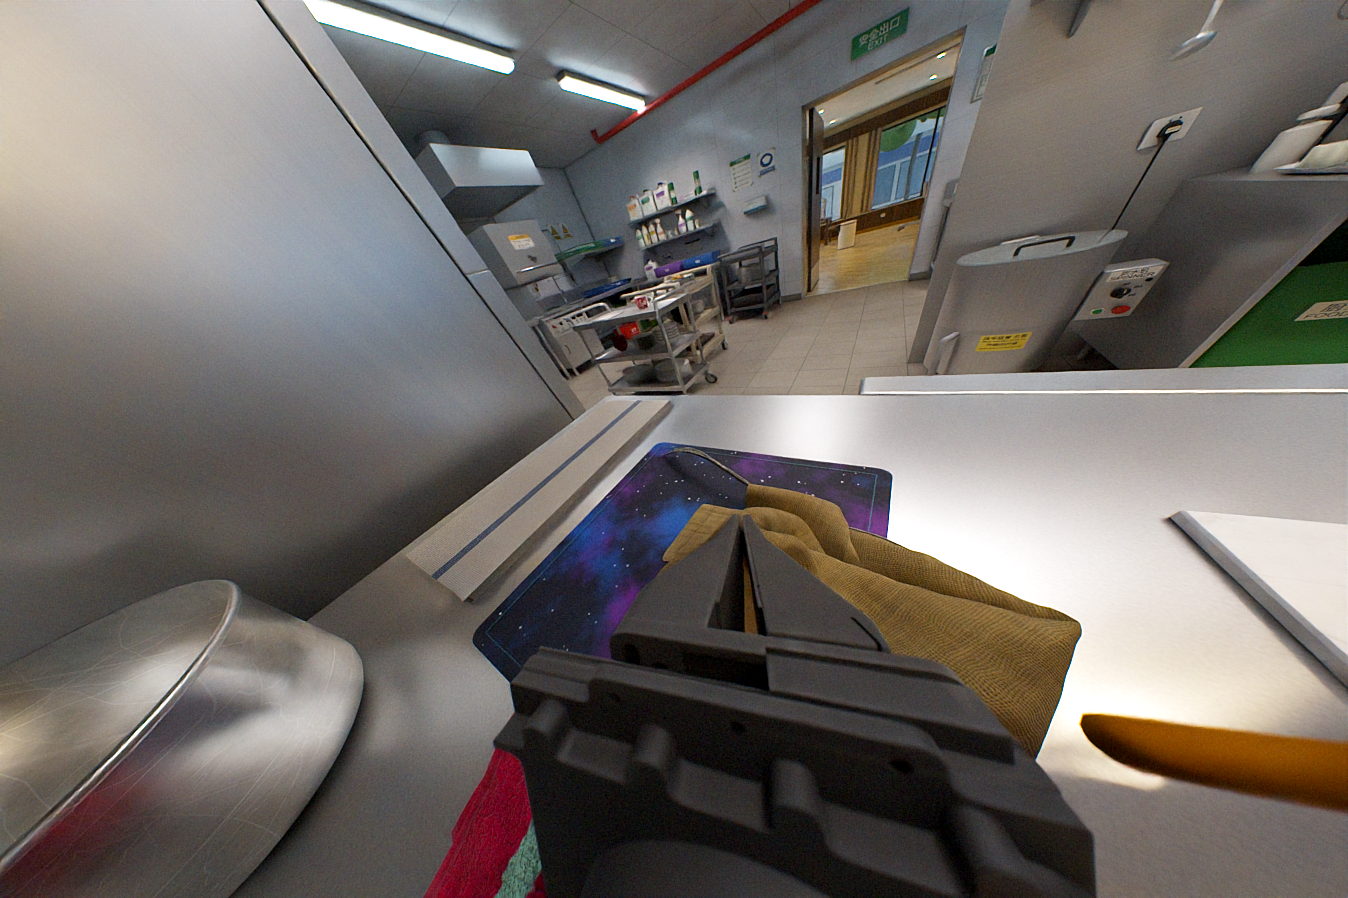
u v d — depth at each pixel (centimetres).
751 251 316.5
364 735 16.9
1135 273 102.5
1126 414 21.3
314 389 29.6
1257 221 81.9
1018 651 10.5
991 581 15.2
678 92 270.8
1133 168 107.3
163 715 10.4
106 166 20.4
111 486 22.0
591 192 404.7
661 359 270.7
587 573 21.9
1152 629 12.4
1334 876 7.8
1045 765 10.4
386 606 24.7
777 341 284.8
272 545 28.7
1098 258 101.2
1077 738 10.6
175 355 23.4
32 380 19.4
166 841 10.1
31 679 15.3
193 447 24.5
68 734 15.7
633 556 22.1
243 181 24.8
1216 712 10.3
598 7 174.2
